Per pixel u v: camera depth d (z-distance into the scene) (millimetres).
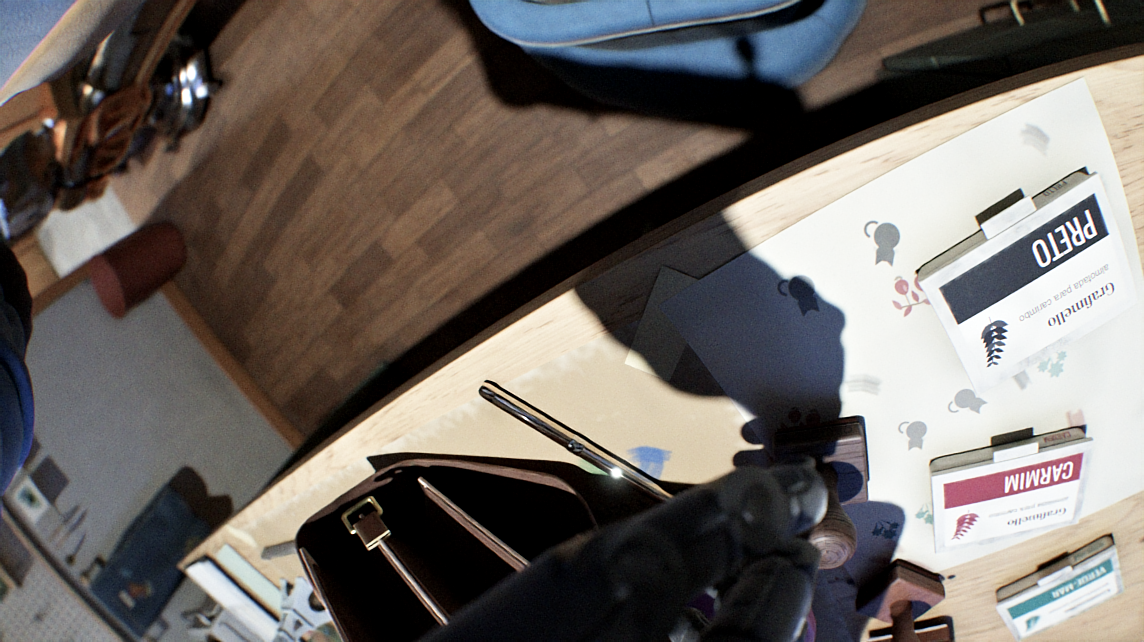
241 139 952
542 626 74
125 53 496
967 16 472
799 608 105
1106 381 159
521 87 784
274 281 1238
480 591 275
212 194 1081
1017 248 135
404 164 936
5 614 678
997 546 239
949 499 214
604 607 79
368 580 333
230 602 765
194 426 1346
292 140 937
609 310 222
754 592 104
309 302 1256
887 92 606
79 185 815
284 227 1109
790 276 187
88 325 1067
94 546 985
